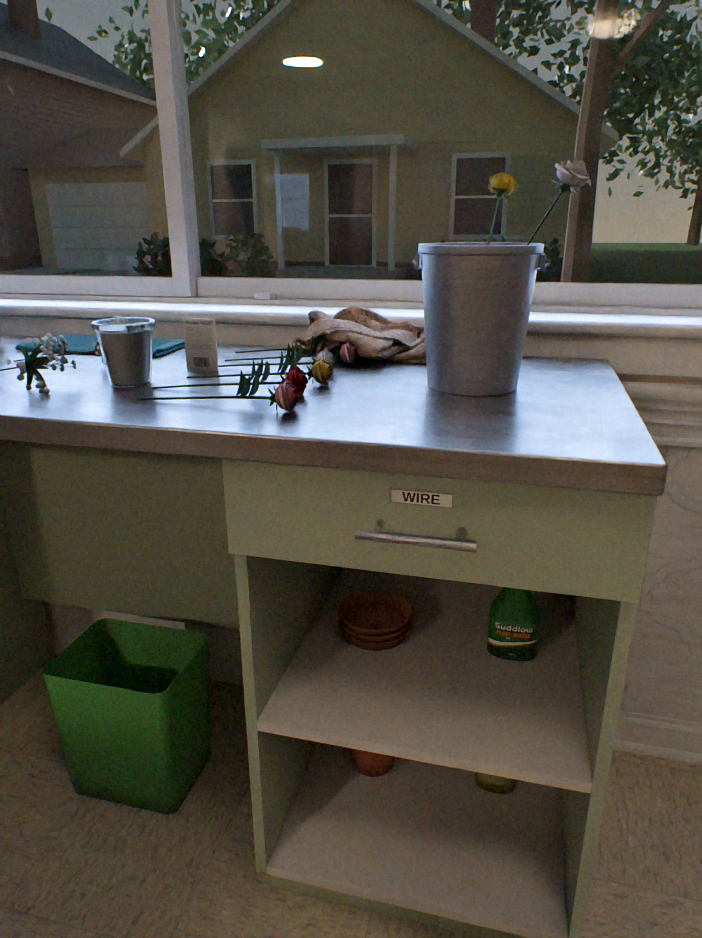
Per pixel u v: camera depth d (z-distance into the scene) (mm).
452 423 803
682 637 1350
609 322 1165
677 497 1260
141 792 1294
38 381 961
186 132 1410
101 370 1108
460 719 971
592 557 738
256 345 1334
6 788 1367
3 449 1509
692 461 1232
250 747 991
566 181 781
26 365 986
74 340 1344
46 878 1178
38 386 952
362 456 740
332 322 1149
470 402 898
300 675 1068
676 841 1243
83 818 1297
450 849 1095
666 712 1415
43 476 1505
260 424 802
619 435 754
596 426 788
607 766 846
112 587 1563
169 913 1117
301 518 815
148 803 1301
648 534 714
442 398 919
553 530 739
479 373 914
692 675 1372
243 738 1498
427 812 1165
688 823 1280
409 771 1252
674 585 1319
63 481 1496
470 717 975
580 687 1037
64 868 1196
